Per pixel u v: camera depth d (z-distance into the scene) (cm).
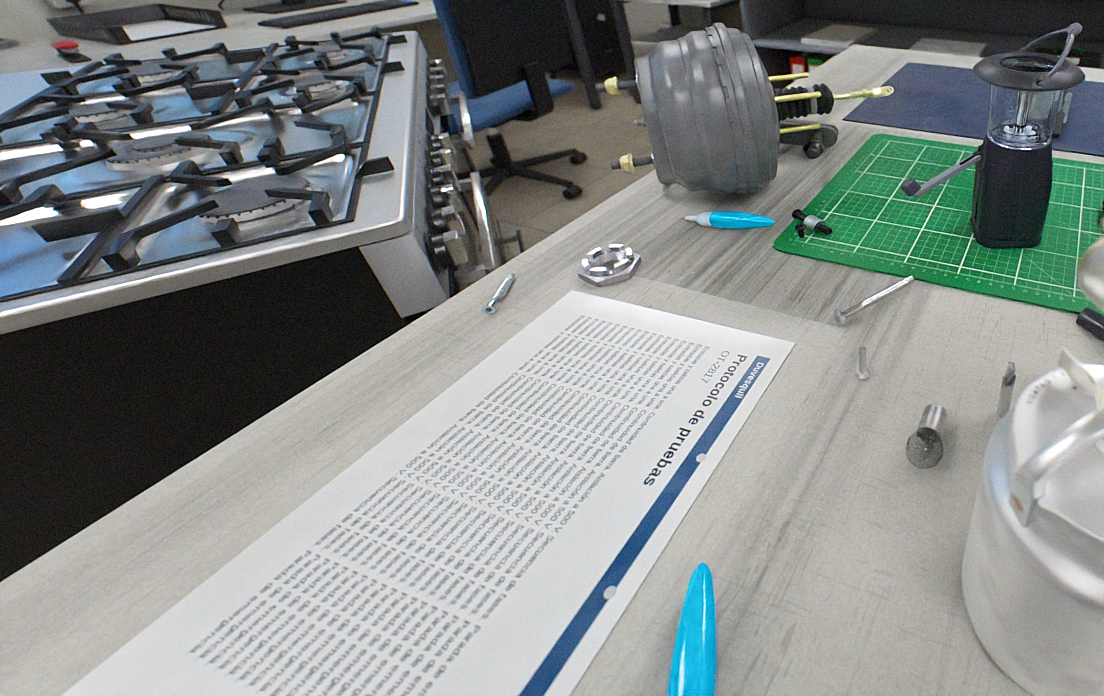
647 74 58.5
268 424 38.3
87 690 25.8
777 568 30.5
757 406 39.8
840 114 88.4
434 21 281.4
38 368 50.1
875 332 46.3
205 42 175.7
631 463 35.8
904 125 84.0
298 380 61.9
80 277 51.1
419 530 32.1
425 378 41.8
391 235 60.7
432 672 26.4
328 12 205.8
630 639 27.7
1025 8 274.1
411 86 98.4
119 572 30.2
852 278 52.5
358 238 59.2
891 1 294.1
